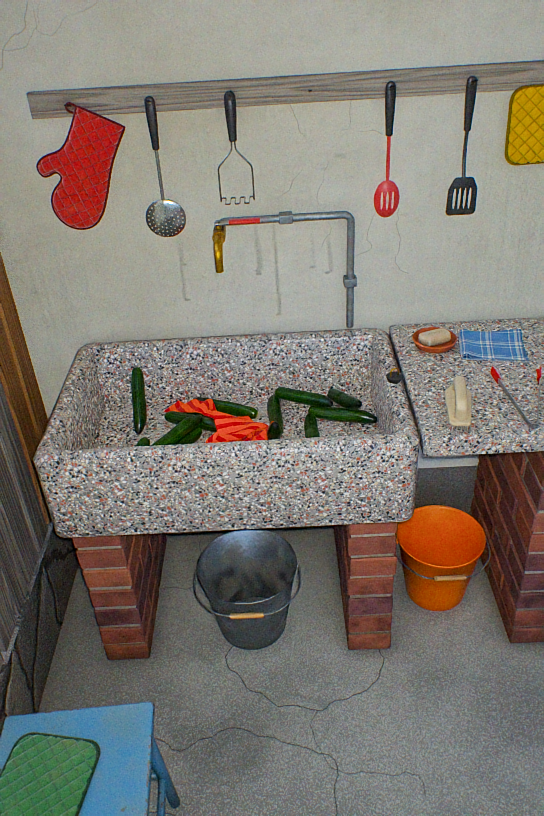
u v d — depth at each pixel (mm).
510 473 2007
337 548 2377
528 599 2004
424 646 2127
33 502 2075
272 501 1732
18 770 1435
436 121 1776
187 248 1956
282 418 2048
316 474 1686
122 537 1867
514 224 1928
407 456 1659
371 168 1839
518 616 2045
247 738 1922
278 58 1691
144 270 1991
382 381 1885
